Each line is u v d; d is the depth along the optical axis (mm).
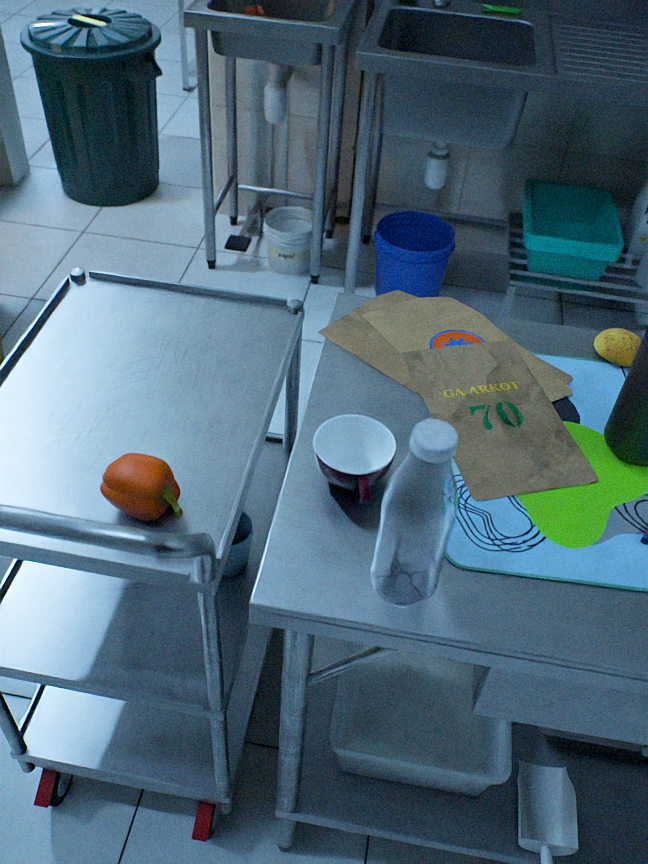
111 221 3068
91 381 1146
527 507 966
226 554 952
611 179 2788
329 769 1383
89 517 969
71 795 1536
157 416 1102
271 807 1542
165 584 924
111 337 1221
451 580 884
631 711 886
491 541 925
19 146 3214
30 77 4039
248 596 1277
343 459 1000
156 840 1487
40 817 1503
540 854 1301
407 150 2844
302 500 956
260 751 1621
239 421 1105
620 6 2395
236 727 1449
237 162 2925
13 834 1478
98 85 2788
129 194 3136
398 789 1365
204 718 1457
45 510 973
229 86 2713
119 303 1285
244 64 2732
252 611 858
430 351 1170
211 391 1146
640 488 999
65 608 1241
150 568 907
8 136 3117
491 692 908
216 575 916
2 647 1186
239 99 2821
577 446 1045
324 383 1111
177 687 1157
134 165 3068
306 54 2310
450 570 894
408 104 2208
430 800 1354
